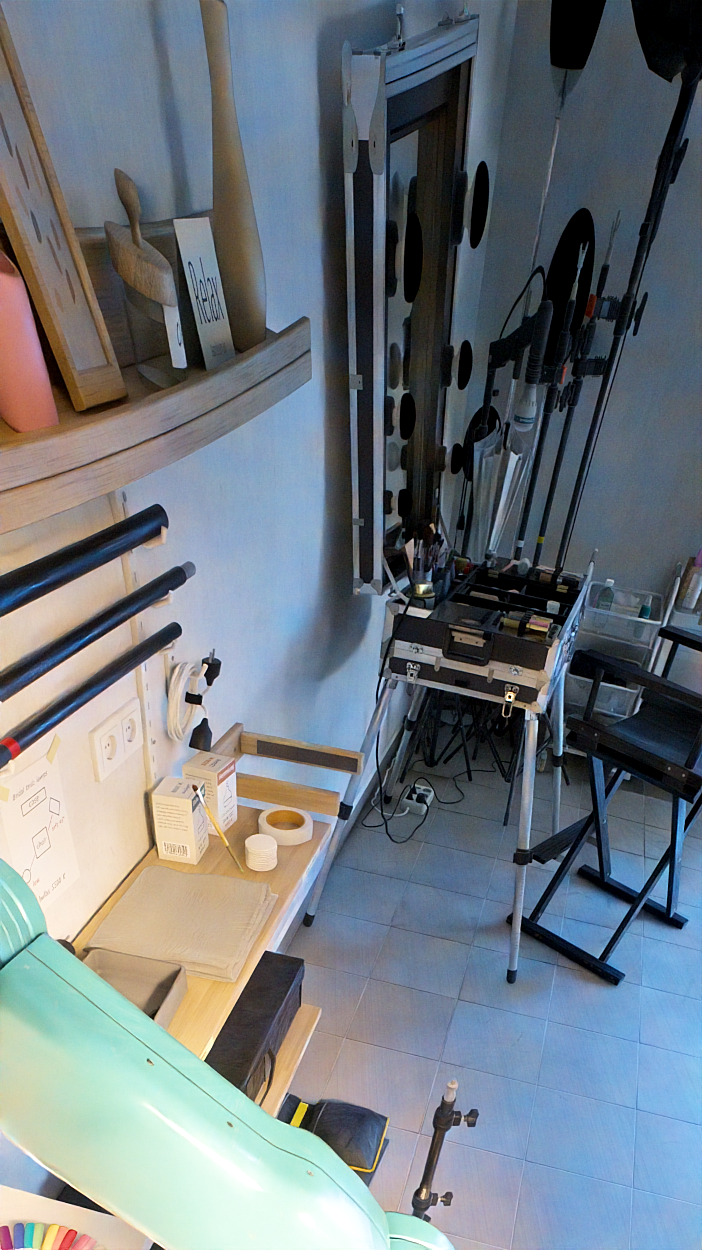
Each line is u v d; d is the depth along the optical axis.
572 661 3.295
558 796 2.862
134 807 1.289
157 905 1.252
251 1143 0.378
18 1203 0.847
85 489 0.774
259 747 1.615
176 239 1.022
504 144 2.868
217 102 1.103
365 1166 1.884
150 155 1.070
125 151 1.027
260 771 1.853
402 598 1.875
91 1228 0.837
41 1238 0.812
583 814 3.291
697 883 3.041
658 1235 1.961
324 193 1.553
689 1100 2.271
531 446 3.107
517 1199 1.986
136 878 1.306
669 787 2.054
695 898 2.967
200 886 1.290
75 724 1.036
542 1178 2.037
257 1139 0.385
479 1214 1.944
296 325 1.219
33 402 0.758
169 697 1.214
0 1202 0.846
